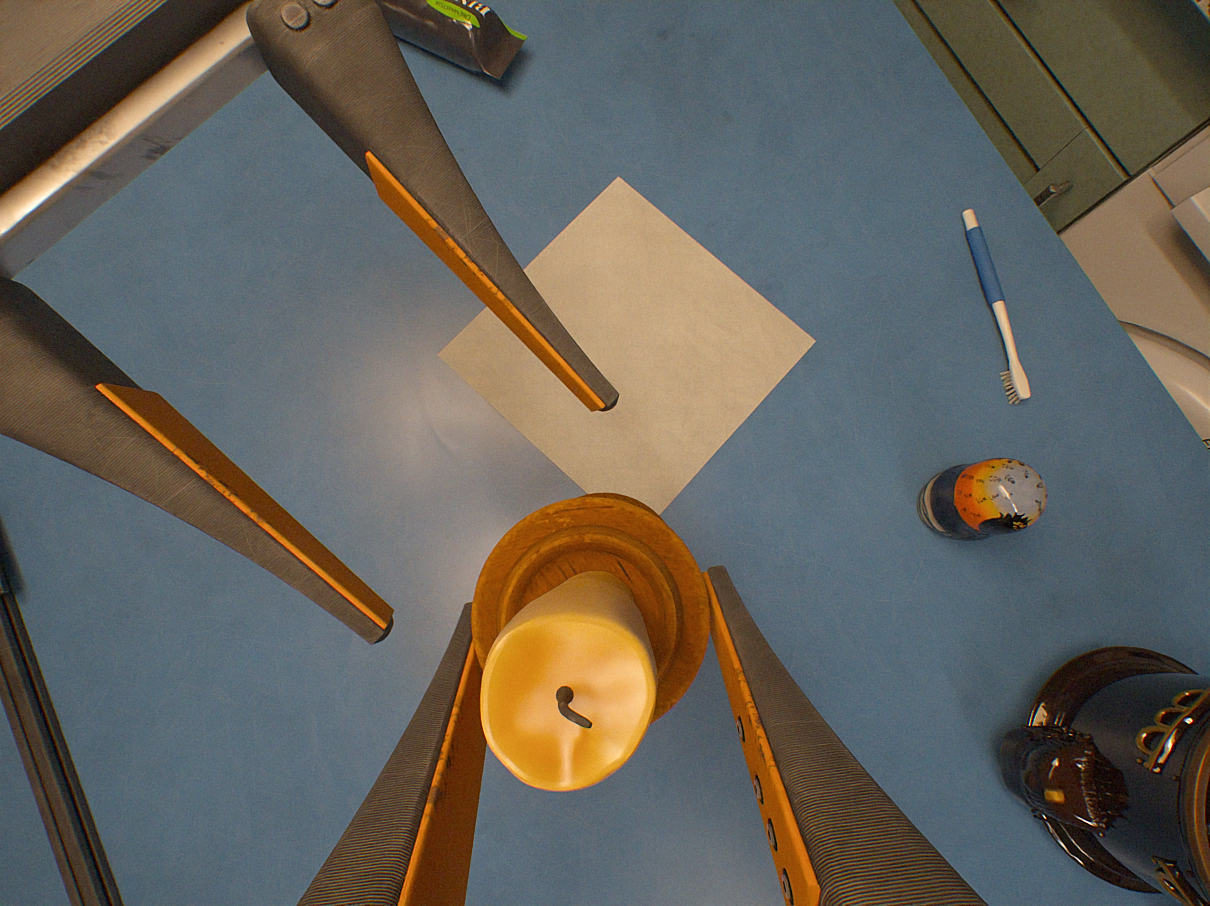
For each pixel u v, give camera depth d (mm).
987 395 581
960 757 524
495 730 54
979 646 540
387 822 77
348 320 586
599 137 624
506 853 507
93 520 551
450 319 588
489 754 520
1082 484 567
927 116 632
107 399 104
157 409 114
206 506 108
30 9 95
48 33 95
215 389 573
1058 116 689
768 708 85
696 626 106
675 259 600
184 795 512
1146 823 394
